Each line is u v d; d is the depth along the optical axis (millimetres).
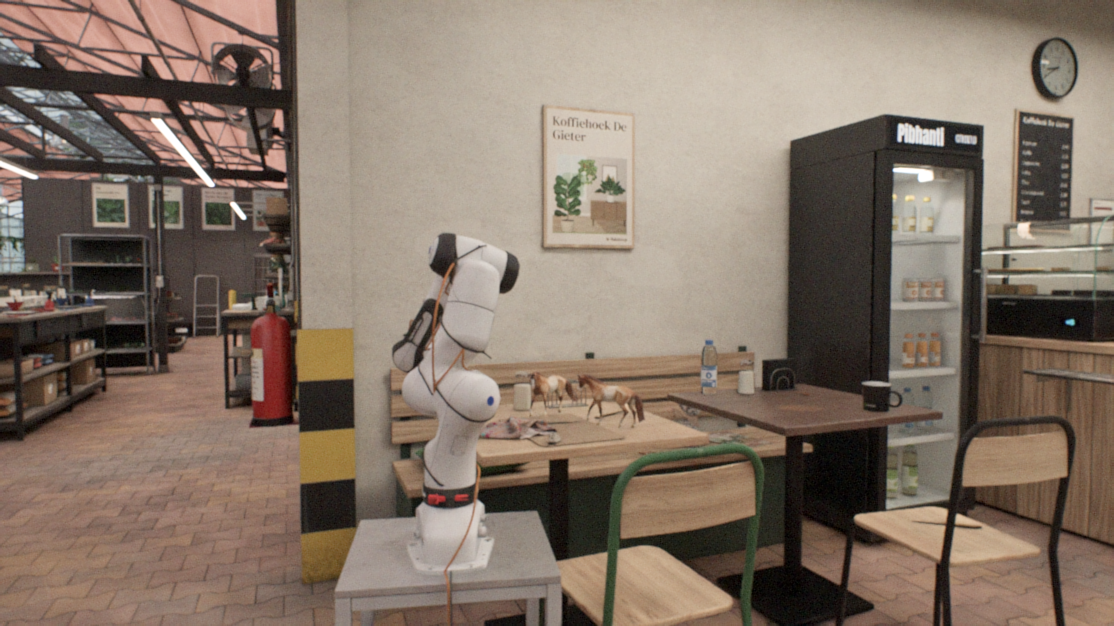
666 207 3231
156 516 3421
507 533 1551
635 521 1370
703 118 3283
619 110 3120
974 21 3907
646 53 3158
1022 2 4042
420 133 2799
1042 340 3254
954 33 3855
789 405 2431
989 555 1806
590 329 3115
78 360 6370
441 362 1465
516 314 2983
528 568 1362
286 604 2489
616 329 3163
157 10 8356
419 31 2780
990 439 1709
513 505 2590
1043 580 2682
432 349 1377
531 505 2616
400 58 2757
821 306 3251
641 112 3161
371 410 2776
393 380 2769
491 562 1392
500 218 2938
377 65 2726
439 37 2810
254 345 2608
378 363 2778
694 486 1409
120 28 9558
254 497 3720
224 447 4839
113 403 6584
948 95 3859
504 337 2968
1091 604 2483
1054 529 1827
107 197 13961
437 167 2830
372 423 2780
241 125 7455
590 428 2034
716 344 3366
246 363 6634
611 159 3098
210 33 8449
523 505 2604
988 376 3520
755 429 3360
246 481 4017
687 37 3232
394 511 2828
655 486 1379
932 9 3787
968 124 3060
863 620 2368
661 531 1388
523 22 2937
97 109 6007
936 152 2997
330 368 2651
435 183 2830
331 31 2602
